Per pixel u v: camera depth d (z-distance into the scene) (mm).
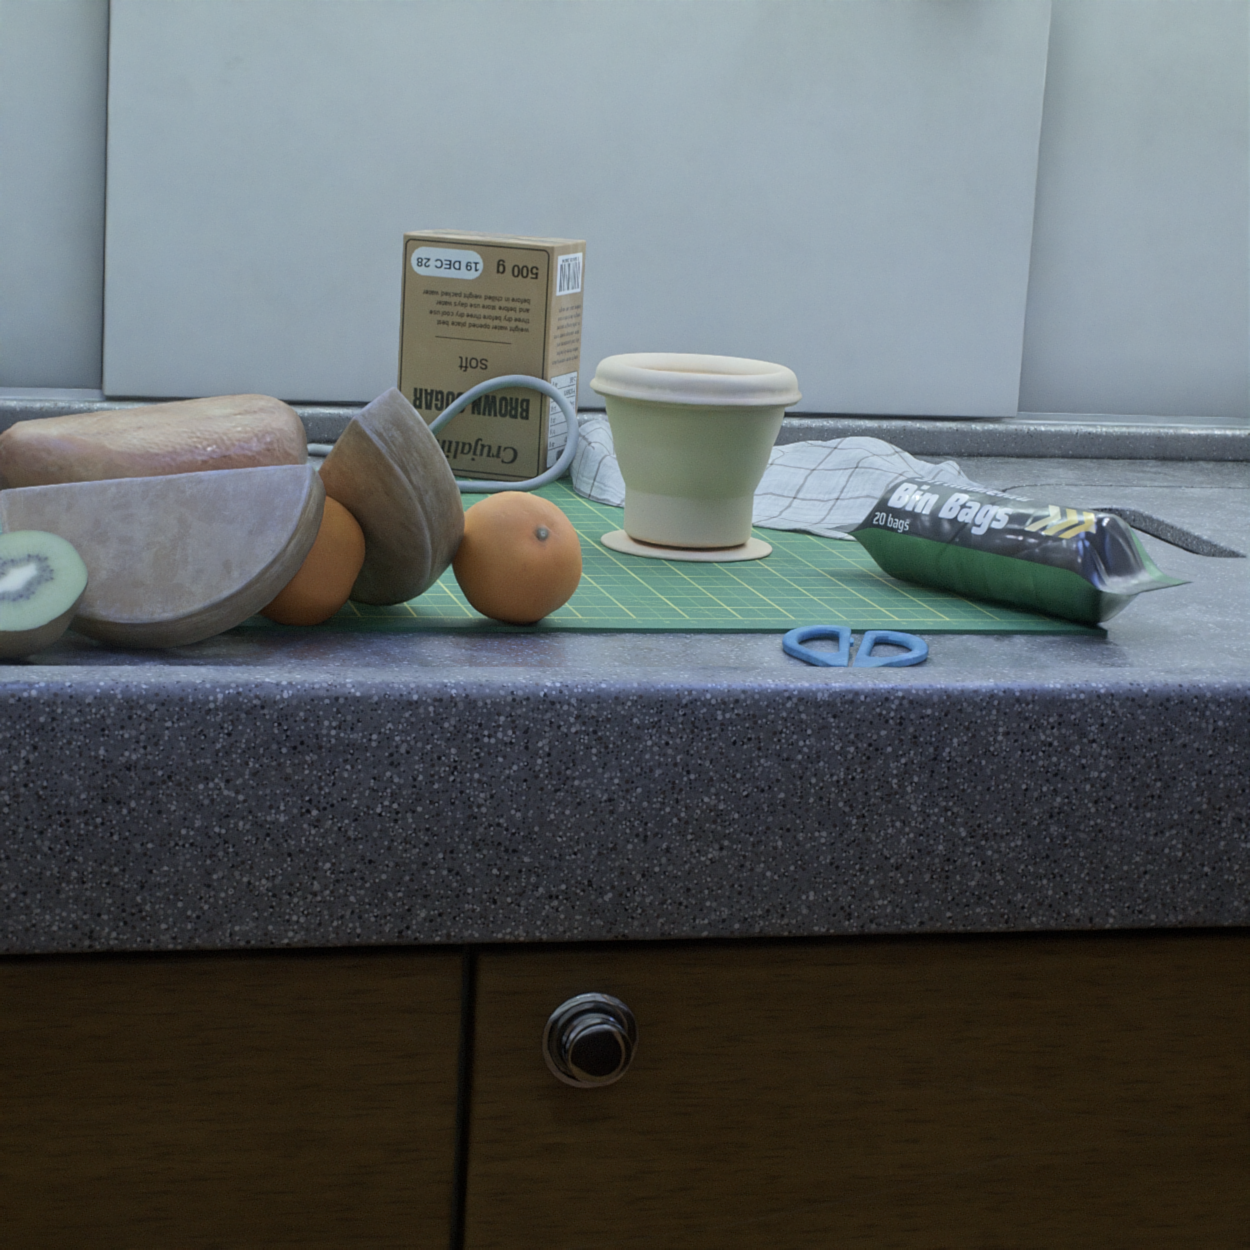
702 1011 1117
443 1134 1102
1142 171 1966
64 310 1812
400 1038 1090
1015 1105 1159
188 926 1045
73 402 1792
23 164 1788
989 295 1935
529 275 1672
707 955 1113
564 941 1085
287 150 1803
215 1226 1087
